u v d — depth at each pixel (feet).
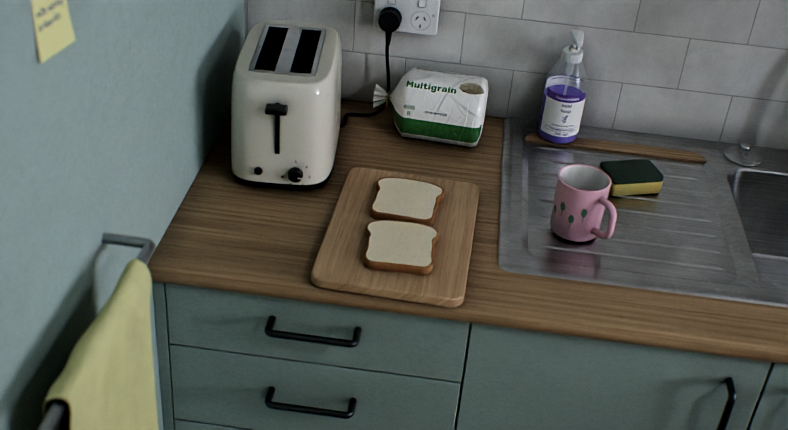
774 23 5.604
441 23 5.831
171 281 4.618
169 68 4.579
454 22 5.819
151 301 4.754
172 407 5.169
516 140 5.873
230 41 5.680
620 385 4.735
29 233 3.266
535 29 5.785
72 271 3.688
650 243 5.082
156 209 4.650
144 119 4.308
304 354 4.858
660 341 4.481
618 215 5.296
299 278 4.604
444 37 5.877
